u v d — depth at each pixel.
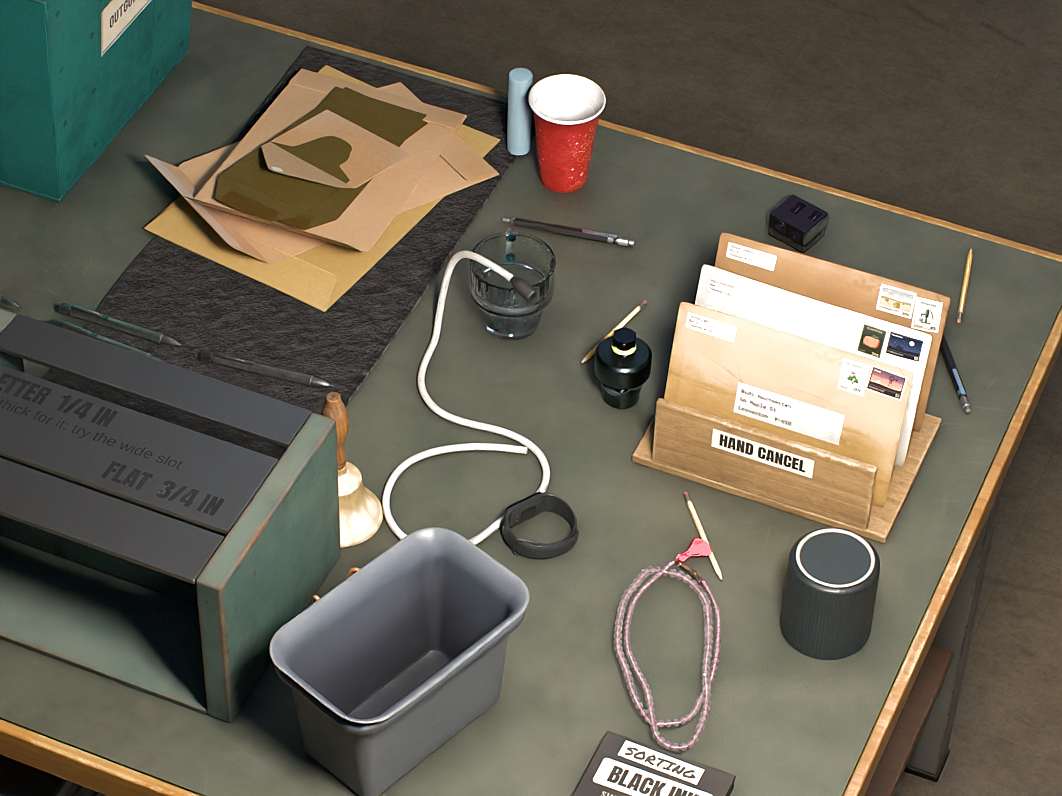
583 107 3.007
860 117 4.394
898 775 3.194
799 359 2.657
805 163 4.312
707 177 3.051
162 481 2.469
